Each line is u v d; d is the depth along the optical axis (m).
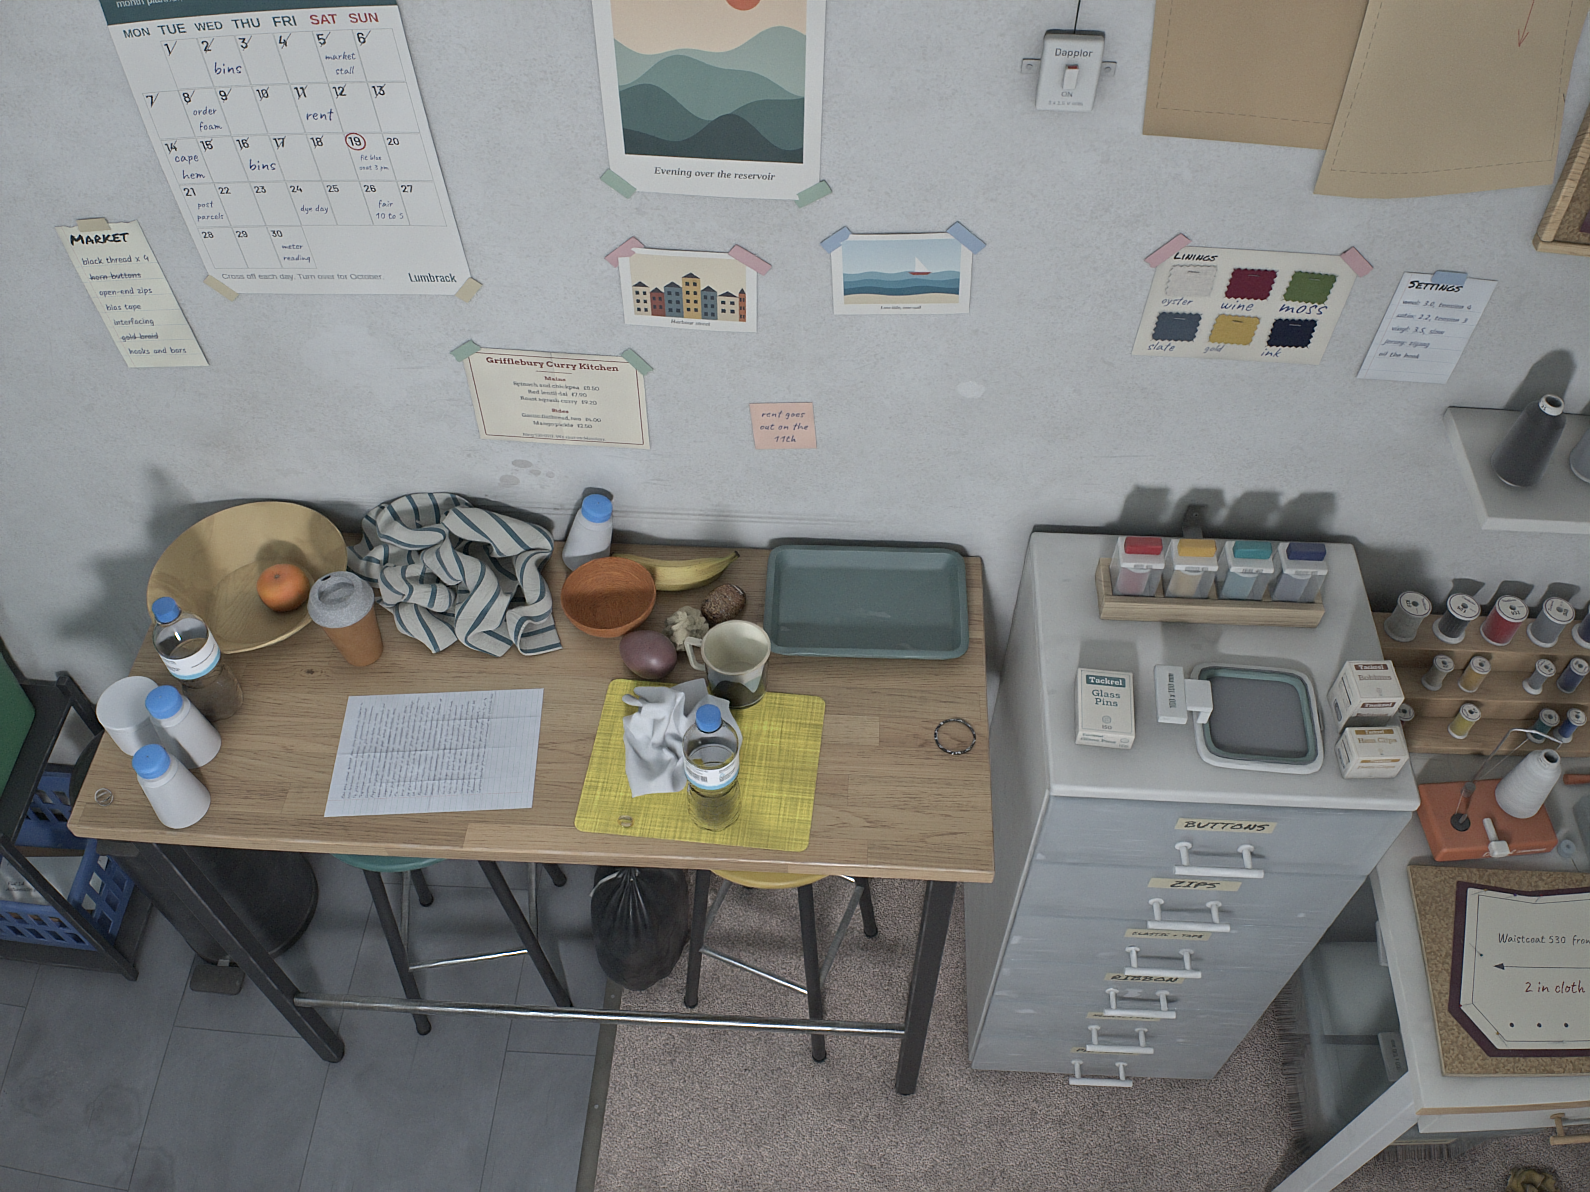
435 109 1.258
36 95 1.248
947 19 1.160
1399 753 1.408
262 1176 2.091
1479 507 1.400
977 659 1.634
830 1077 2.199
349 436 1.625
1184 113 1.217
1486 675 1.728
